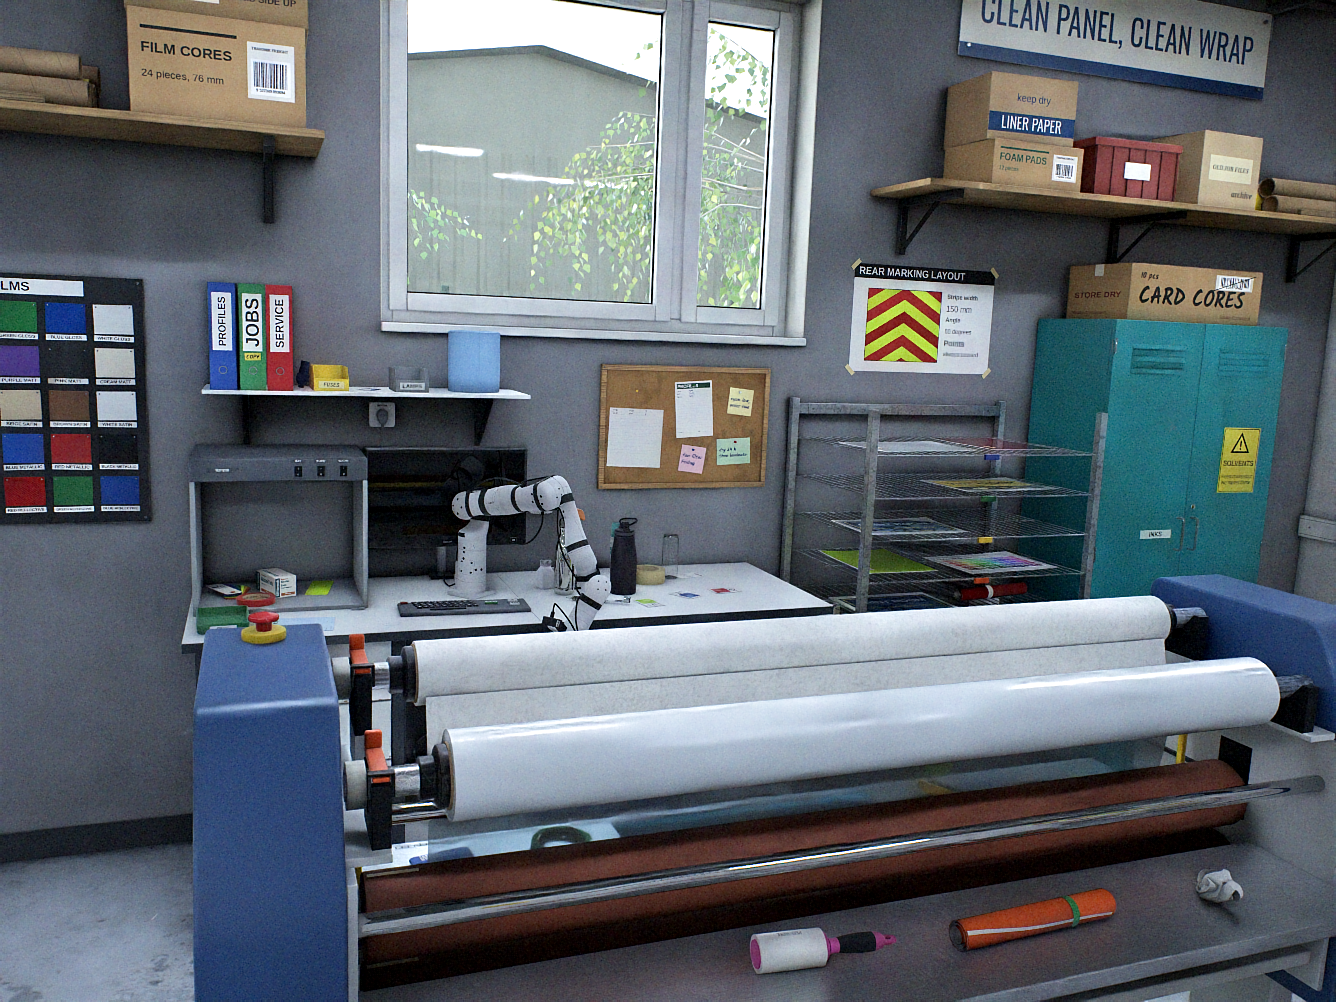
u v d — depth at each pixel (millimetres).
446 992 1459
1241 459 4523
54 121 3033
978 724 1598
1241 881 1853
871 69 4167
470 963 1534
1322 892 1826
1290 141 4943
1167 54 4614
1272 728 1959
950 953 1600
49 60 2974
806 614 3620
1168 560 4471
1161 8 4567
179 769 3685
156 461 3510
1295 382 5186
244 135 3144
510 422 3894
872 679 1814
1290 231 4885
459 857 1814
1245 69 4770
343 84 3528
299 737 1287
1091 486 4076
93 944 3102
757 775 1483
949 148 4230
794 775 1510
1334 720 1859
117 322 3395
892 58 4191
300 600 3395
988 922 1611
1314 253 5100
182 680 3643
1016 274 4542
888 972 1545
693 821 1992
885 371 4395
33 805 3543
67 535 3454
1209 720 1762
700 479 4174
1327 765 1859
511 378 3870
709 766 1448
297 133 3120
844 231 4235
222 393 3269
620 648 1660
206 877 1210
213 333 3242
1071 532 4108
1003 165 4015
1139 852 1954
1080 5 4427
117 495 3472
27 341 3321
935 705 1588
